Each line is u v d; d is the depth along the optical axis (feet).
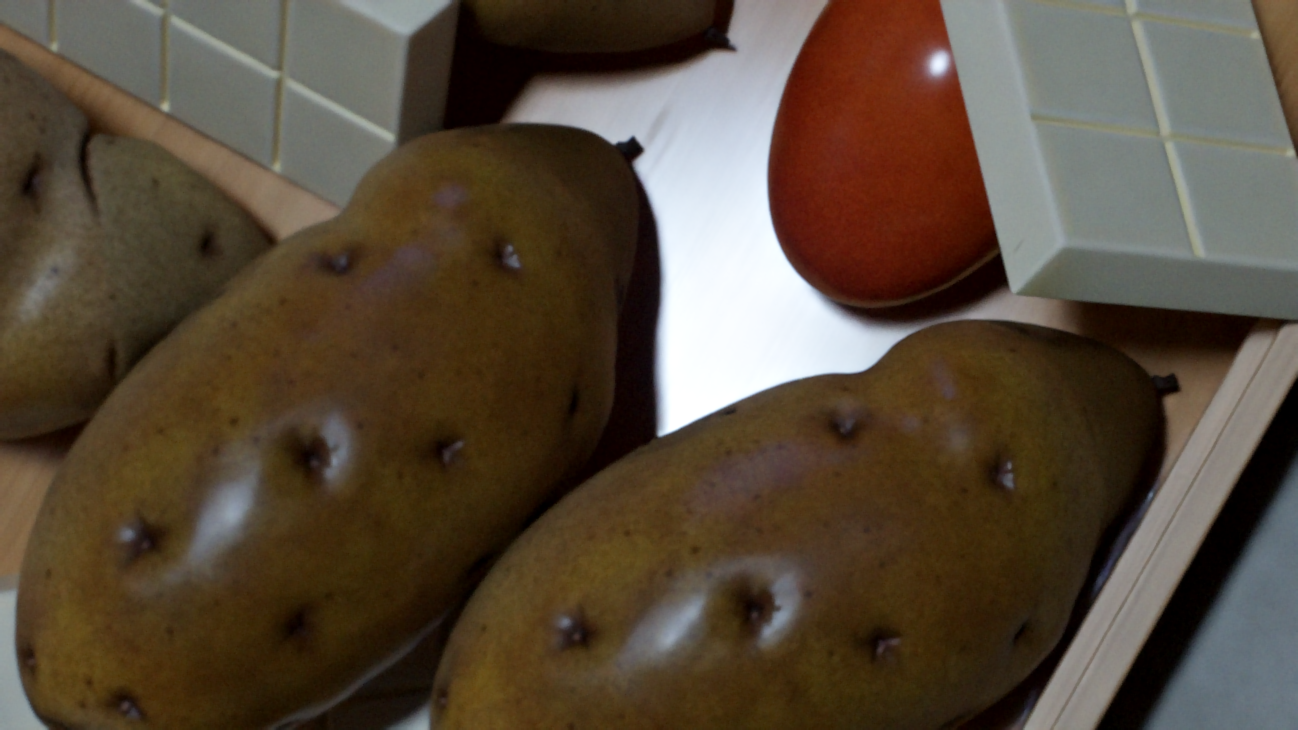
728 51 1.862
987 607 1.631
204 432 1.578
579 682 1.584
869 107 1.689
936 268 1.737
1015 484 1.646
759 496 1.610
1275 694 1.867
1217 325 1.843
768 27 1.864
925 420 1.645
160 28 1.770
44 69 1.864
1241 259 1.655
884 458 1.625
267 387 1.587
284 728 1.654
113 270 1.697
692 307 1.846
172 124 1.860
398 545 1.604
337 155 1.784
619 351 1.843
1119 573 1.738
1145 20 1.708
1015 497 1.645
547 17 1.735
